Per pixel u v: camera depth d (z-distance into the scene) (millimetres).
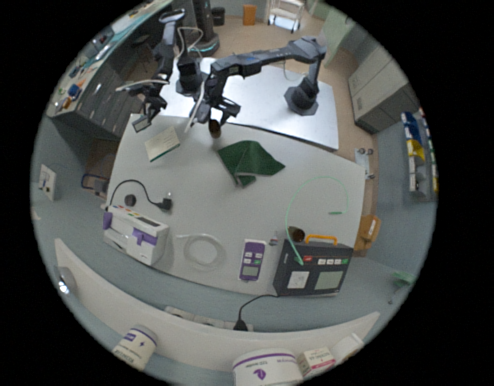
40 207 352
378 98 893
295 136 676
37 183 539
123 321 160
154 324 162
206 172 546
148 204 537
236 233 529
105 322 156
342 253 430
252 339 163
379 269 796
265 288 509
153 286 407
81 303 158
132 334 127
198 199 539
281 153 551
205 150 553
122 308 164
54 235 301
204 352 157
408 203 777
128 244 412
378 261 997
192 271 516
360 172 545
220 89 327
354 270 840
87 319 126
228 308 406
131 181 545
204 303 407
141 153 554
